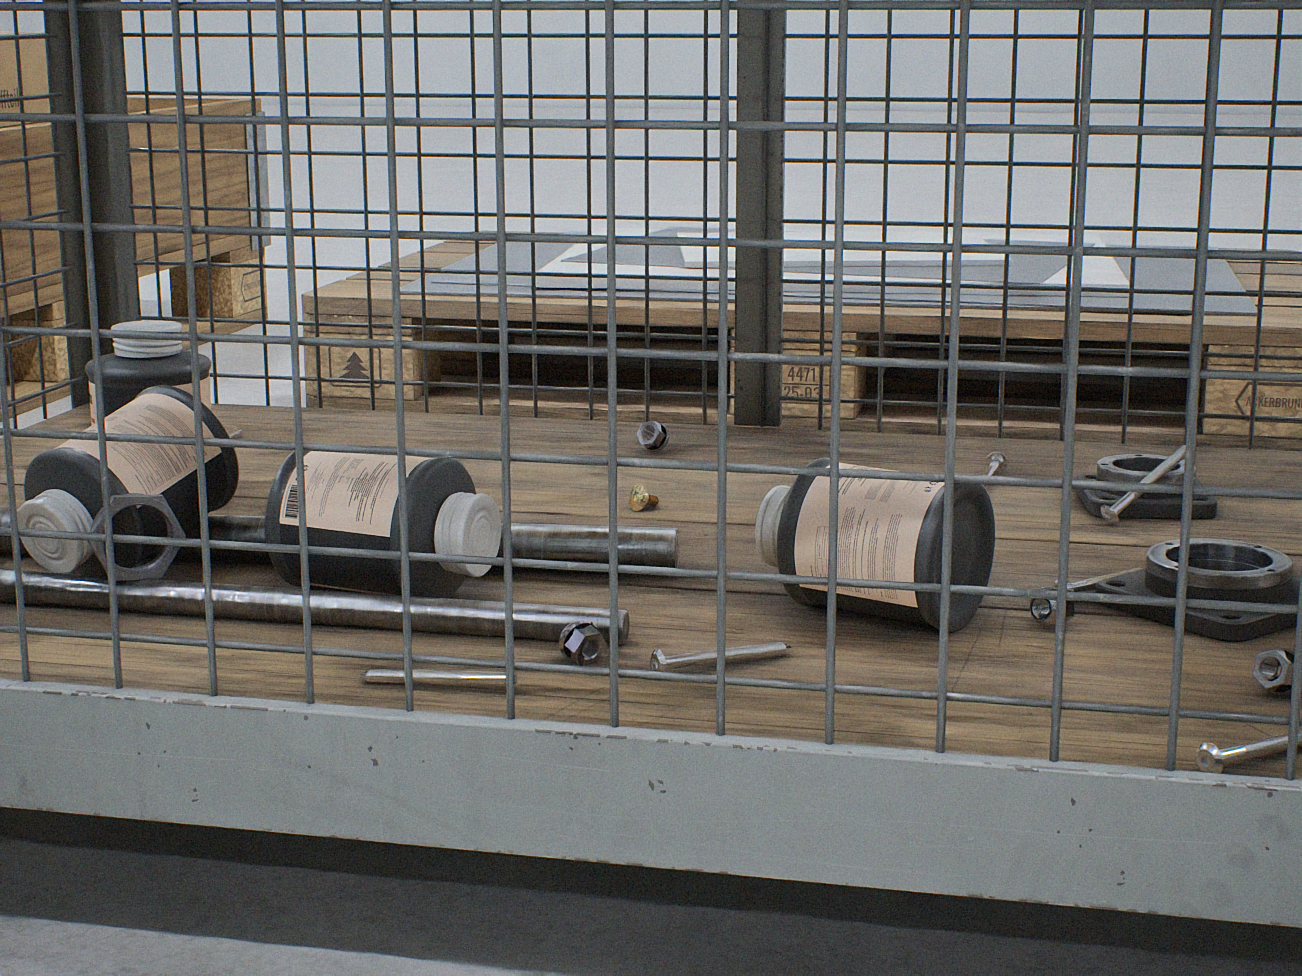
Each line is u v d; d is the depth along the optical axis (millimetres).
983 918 1120
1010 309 2303
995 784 899
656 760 932
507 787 953
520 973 1059
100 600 1218
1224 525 1412
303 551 957
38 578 1229
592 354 907
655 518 1436
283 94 906
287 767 976
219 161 2973
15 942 1095
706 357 895
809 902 1141
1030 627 1187
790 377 2319
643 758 934
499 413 2408
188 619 1207
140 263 1830
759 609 1223
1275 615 1173
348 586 1234
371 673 1091
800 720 1037
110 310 1854
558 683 1094
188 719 982
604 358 2705
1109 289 1645
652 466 913
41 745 1004
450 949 1086
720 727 930
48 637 1174
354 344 931
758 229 1696
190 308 940
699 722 1035
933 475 885
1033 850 902
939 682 903
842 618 1205
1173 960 1071
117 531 1225
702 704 1061
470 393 2472
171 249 2836
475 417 1777
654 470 1579
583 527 1297
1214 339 2204
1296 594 1209
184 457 1261
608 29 866
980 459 1612
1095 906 902
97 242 1841
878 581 903
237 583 1280
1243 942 1091
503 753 949
